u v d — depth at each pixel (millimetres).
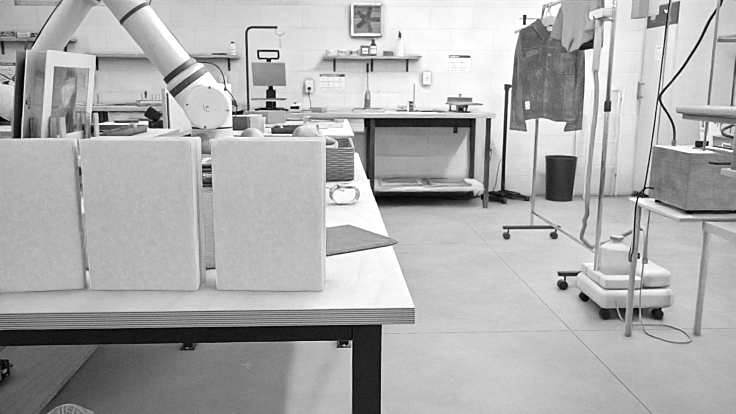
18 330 866
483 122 6378
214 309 830
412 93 6291
